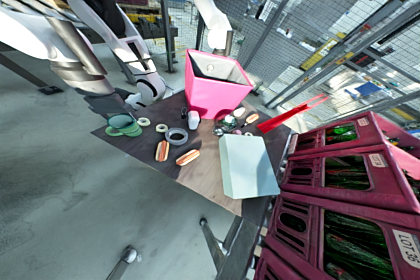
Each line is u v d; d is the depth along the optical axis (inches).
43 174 30.02
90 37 38.63
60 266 23.82
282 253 13.16
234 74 21.25
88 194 30.63
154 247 29.26
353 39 39.51
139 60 20.66
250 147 19.53
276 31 50.51
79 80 9.27
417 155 19.01
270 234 16.17
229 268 15.78
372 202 10.86
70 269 24.00
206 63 19.81
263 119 31.16
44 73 44.29
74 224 27.27
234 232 20.28
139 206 32.50
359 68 46.34
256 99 81.53
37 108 37.44
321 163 18.40
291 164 23.53
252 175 16.84
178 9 132.15
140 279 26.03
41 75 43.52
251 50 60.89
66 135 36.01
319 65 49.13
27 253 23.46
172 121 21.99
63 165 32.13
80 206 29.06
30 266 22.82
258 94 81.63
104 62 56.43
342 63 47.38
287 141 29.56
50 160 31.85
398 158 14.25
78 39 7.52
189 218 34.53
